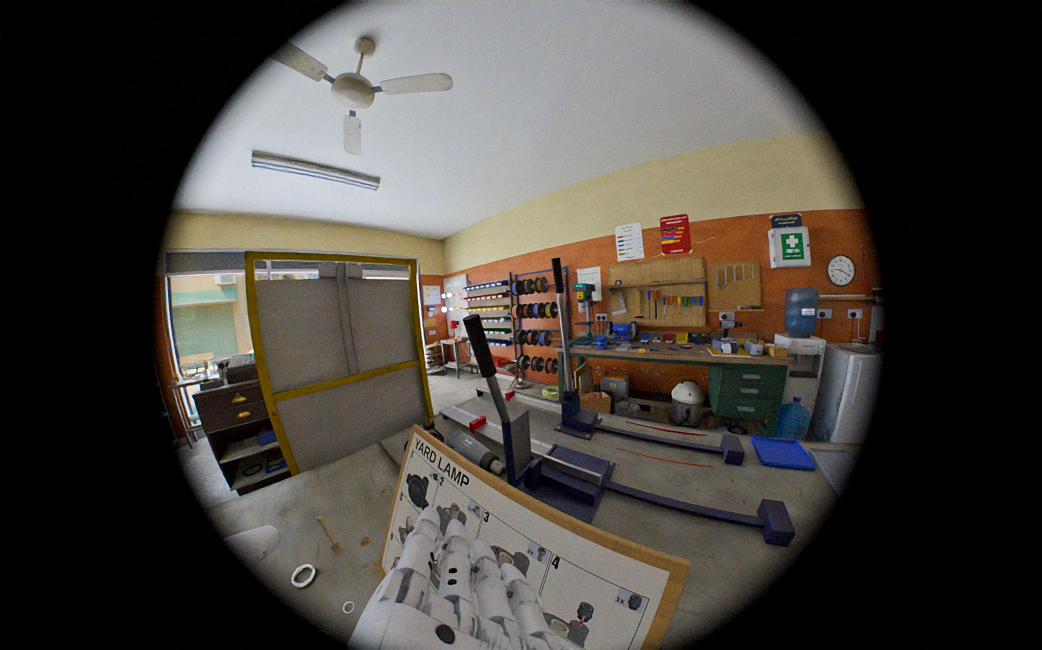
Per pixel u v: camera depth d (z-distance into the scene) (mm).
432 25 617
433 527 86
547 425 809
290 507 355
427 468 307
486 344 356
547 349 3041
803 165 1010
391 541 282
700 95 974
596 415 764
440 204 2761
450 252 4188
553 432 757
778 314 1385
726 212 1553
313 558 251
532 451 560
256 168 1155
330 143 1252
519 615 57
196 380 1256
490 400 1077
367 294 860
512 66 930
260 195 1510
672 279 1950
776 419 1062
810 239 1116
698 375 1900
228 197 1298
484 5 552
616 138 1601
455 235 4031
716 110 1062
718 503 340
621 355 1760
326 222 2583
